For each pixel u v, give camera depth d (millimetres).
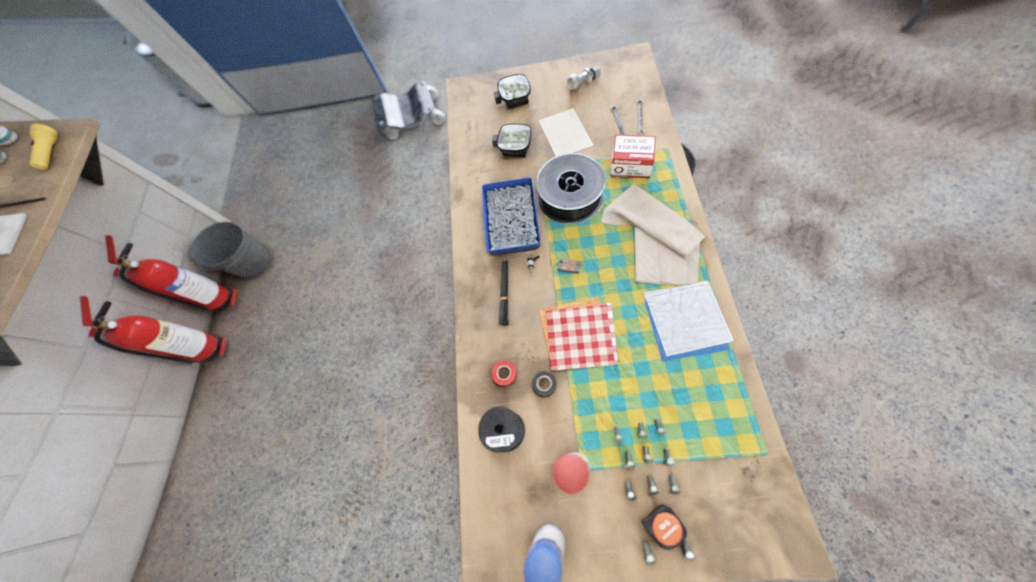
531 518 857
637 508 842
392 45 2886
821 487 1568
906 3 2447
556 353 984
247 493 1800
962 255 1856
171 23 2225
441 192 2333
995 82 2174
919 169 2040
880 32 2396
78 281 1660
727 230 2031
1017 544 1475
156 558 1749
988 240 1870
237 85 2540
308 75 2522
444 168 2401
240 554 1711
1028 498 1517
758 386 908
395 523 1681
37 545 1503
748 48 2485
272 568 1676
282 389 1968
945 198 1967
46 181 1428
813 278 1885
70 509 1572
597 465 881
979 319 1747
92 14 3212
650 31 2646
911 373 1690
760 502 824
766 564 786
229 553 1718
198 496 1821
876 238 1928
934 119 2137
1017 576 1447
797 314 1829
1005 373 1665
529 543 840
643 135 1223
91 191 1754
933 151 2069
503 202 1166
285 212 2402
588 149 1227
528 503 868
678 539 784
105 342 1616
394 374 1933
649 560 786
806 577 775
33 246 1326
